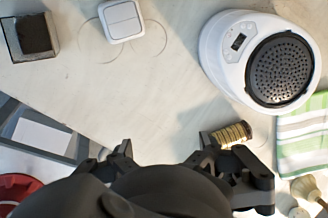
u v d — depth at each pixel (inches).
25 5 22.90
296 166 32.41
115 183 5.93
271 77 23.18
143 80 26.68
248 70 22.89
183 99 28.06
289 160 32.21
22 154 33.64
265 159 32.23
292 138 31.25
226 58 22.48
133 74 26.33
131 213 3.68
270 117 30.66
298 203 35.28
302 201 35.31
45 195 3.55
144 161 29.31
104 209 3.48
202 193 5.26
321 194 32.57
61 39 24.20
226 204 5.76
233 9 25.43
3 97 57.30
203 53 25.21
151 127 28.30
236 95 23.66
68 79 25.32
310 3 27.58
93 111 26.66
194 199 4.93
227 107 29.27
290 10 27.40
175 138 29.20
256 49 22.58
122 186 5.54
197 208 4.70
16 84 24.60
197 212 4.58
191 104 28.39
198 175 5.91
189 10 25.54
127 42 25.34
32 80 24.76
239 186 7.39
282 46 22.68
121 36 22.96
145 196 4.87
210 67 24.88
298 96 24.39
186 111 28.51
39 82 24.92
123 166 8.05
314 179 34.06
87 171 8.46
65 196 3.36
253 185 7.36
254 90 23.52
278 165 32.27
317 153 32.60
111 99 26.64
